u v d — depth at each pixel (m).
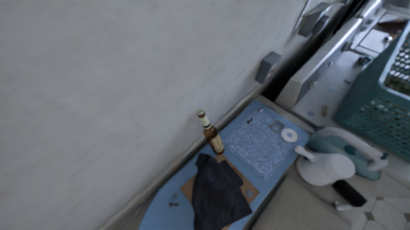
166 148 0.438
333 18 1.018
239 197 0.481
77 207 0.310
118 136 0.258
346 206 0.479
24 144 0.161
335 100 0.742
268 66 0.526
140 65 0.198
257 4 0.295
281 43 0.565
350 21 0.794
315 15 0.553
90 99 0.180
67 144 0.197
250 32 0.347
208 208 0.457
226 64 0.365
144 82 0.221
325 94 0.764
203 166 0.521
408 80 0.742
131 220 0.539
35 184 0.202
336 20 1.174
